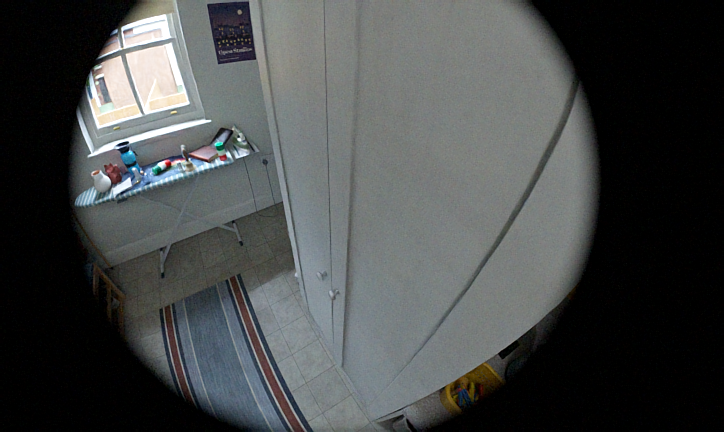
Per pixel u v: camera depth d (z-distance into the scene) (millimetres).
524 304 210
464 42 194
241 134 1779
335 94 391
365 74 323
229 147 2044
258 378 1302
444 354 358
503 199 212
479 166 224
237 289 1802
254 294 1775
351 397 1227
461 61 203
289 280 1879
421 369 443
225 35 1584
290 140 700
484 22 172
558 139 156
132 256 1984
